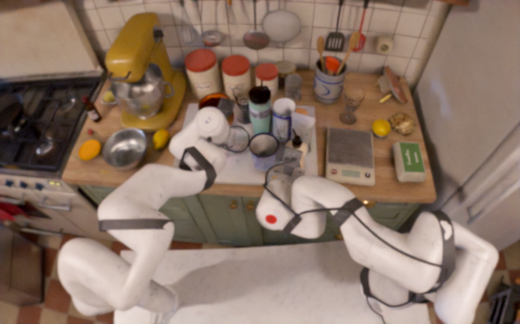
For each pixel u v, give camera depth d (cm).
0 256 131.0
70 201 123.8
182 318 97.5
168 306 94.7
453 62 104.2
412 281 48.7
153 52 106.6
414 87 143.1
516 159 73.2
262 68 120.8
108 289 47.9
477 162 89.1
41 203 122.0
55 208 121.3
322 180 64.0
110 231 51.4
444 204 111.7
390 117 124.1
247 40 120.1
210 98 111.3
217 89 126.3
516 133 70.5
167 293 94.2
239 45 129.3
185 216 138.5
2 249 134.3
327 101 124.8
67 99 128.5
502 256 180.0
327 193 60.0
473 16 88.4
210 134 73.0
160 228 51.6
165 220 53.0
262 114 103.9
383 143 117.0
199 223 144.7
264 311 99.9
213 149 73.3
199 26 121.2
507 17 70.9
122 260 52.7
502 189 87.5
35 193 125.1
